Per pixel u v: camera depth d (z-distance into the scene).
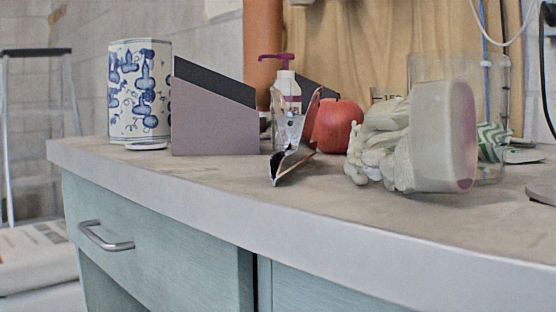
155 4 1.561
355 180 0.323
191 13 1.377
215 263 0.369
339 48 0.919
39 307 1.222
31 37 2.747
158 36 1.555
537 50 0.626
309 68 0.988
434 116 0.256
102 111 2.038
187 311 0.419
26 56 1.997
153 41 0.618
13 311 1.165
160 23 1.538
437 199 0.283
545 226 0.208
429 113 0.260
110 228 0.557
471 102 0.262
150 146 0.553
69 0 2.445
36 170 2.874
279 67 0.855
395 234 0.213
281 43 0.856
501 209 0.249
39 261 1.220
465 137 0.257
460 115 0.254
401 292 0.211
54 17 2.668
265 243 0.288
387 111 0.299
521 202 0.263
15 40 2.667
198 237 0.386
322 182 0.349
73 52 2.381
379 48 0.844
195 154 0.508
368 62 0.867
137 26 1.686
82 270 0.777
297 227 0.264
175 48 1.464
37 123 2.853
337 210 0.263
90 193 0.608
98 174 0.520
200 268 0.389
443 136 0.250
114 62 0.625
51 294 1.255
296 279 0.323
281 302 0.338
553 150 0.535
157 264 0.457
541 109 0.633
